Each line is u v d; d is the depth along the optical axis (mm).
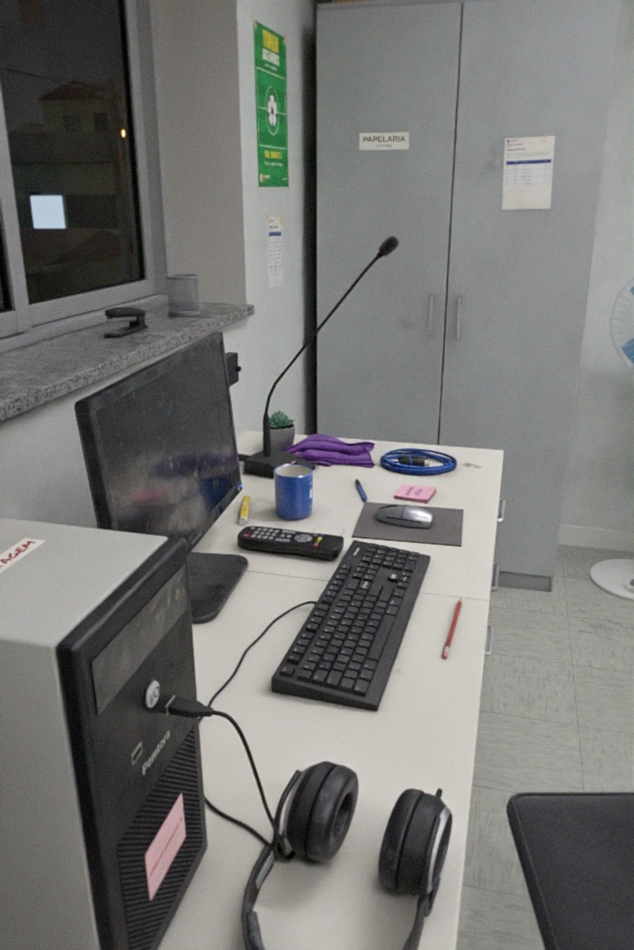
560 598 2735
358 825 782
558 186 2302
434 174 2380
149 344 1530
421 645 1098
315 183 2690
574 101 2215
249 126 2016
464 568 1326
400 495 1629
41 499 1248
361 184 2446
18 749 517
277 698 982
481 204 2375
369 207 2464
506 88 2248
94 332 1669
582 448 3005
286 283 2459
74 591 541
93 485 935
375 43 2296
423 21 2243
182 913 685
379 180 2428
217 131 1974
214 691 996
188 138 1999
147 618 563
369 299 2566
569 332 2437
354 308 2589
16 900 576
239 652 1081
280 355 2464
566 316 2423
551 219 2338
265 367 2325
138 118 1951
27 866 558
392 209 2448
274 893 705
